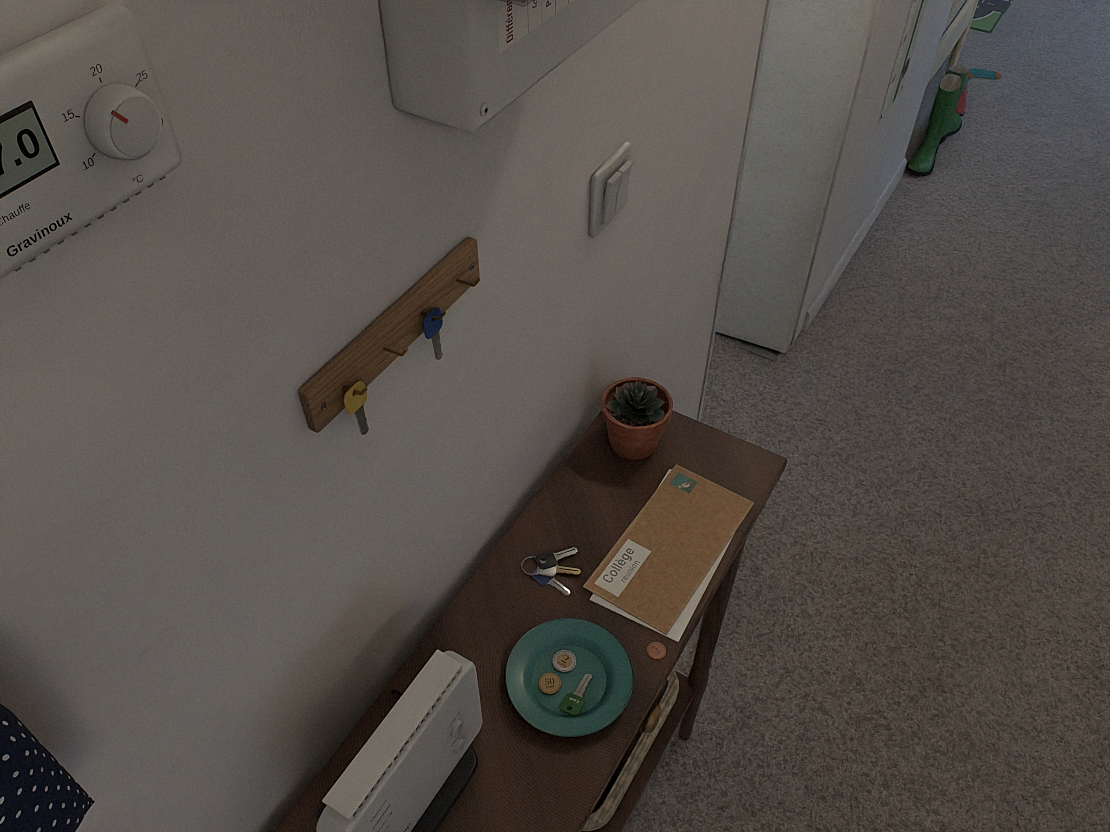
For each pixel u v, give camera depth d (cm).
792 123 201.2
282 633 79.3
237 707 77.6
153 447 57.4
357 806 73.1
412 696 79.4
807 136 201.7
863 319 256.6
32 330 46.7
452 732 84.9
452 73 59.7
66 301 47.8
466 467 99.0
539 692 97.0
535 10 62.9
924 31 240.3
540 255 94.8
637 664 99.7
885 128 245.6
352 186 64.4
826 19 183.4
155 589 62.7
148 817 72.4
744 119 137.4
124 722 65.3
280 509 71.9
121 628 61.2
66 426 50.9
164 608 64.3
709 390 237.9
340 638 89.0
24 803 45.7
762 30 128.4
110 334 51.1
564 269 101.4
